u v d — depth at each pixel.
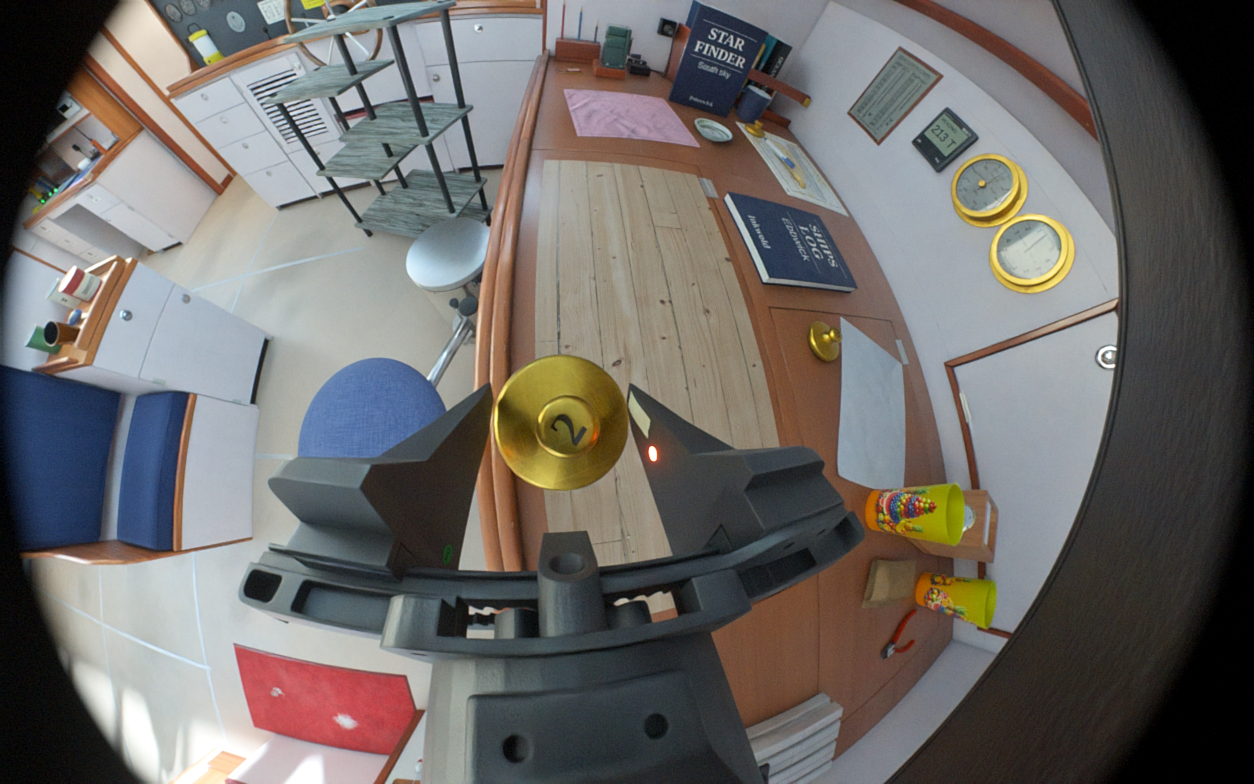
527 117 0.374
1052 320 0.190
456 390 1.026
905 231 0.439
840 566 0.281
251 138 0.549
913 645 0.261
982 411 0.319
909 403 0.404
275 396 0.785
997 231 0.237
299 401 0.821
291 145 0.709
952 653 0.250
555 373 0.124
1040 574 0.168
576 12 0.433
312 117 0.659
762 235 0.390
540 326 0.289
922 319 0.440
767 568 0.062
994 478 0.285
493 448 0.226
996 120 0.183
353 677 0.541
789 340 0.361
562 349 0.287
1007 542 0.238
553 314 0.296
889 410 0.380
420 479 0.058
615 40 0.444
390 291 1.066
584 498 0.250
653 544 0.249
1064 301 0.168
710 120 0.501
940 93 0.250
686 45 0.397
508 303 0.268
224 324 0.559
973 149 0.242
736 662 0.222
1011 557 0.224
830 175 0.600
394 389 0.444
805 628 0.247
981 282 0.302
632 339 0.307
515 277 0.301
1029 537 0.203
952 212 0.324
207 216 0.812
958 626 0.278
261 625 0.470
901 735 0.166
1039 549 0.181
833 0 0.334
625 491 0.260
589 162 0.387
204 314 0.464
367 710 0.502
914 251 0.430
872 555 0.295
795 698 0.213
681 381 0.305
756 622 0.241
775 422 0.318
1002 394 0.281
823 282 0.395
